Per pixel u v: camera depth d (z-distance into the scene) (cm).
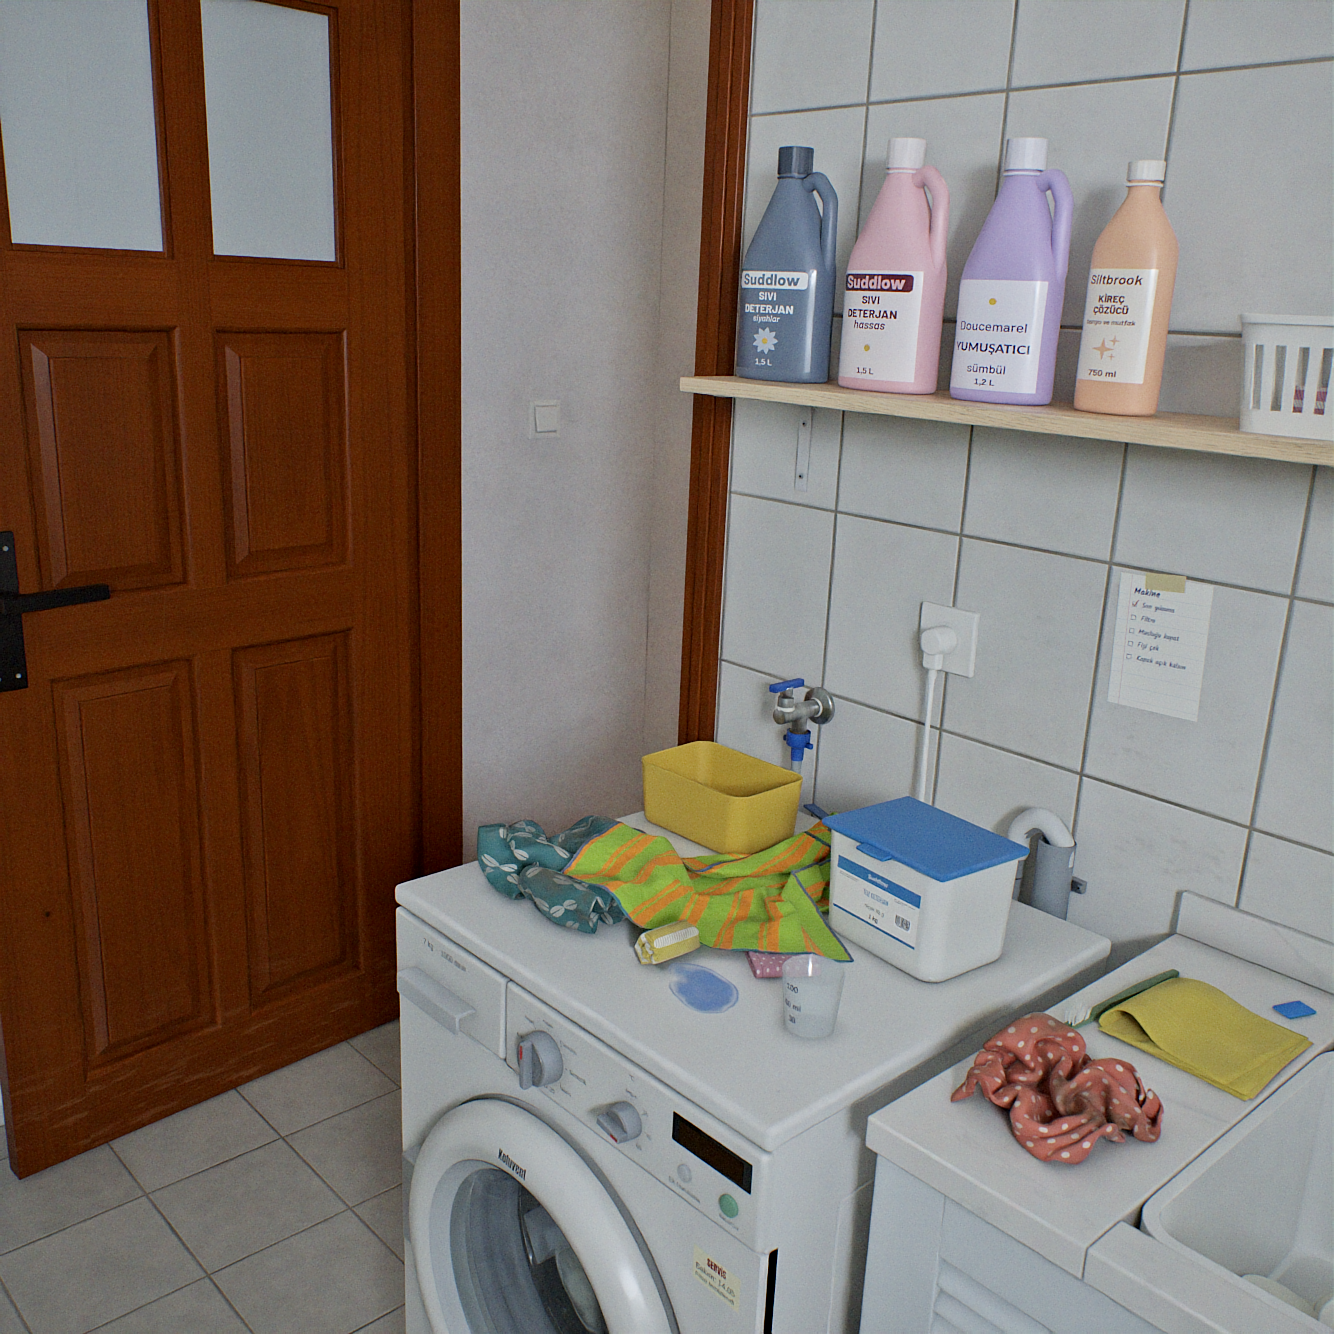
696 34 288.5
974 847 135.0
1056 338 135.3
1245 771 137.0
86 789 218.6
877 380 147.3
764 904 145.7
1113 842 149.9
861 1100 117.2
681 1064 117.3
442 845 282.9
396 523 250.7
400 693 260.5
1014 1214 99.4
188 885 237.1
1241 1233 114.8
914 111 154.1
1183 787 142.5
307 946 258.3
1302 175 123.7
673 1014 125.5
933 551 162.1
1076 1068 113.8
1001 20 144.0
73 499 205.9
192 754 232.3
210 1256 209.9
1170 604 140.1
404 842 269.7
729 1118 112.0
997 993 131.9
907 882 132.2
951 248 153.3
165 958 235.9
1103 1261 94.0
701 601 191.9
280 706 241.6
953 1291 108.2
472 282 265.0
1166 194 133.5
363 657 252.1
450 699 275.2
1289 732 133.0
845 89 160.9
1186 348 134.5
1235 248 129.3
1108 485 143.4
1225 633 136.3
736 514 186.5
